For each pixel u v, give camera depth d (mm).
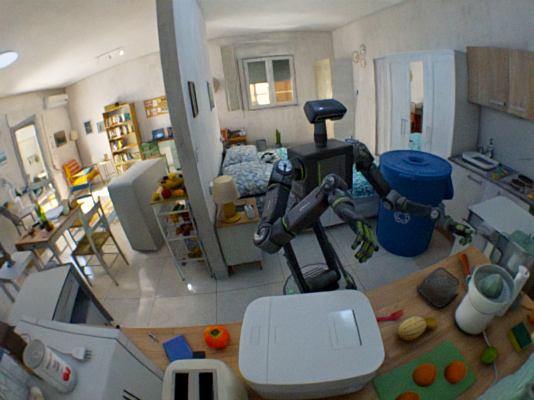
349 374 348
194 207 1691
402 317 622
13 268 1035
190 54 1686
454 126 1757
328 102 963
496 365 322
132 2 1609
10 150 2273
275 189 922
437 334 521
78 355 285
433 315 590
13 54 1012
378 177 1147
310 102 944
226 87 4868
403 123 2543
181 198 1675
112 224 3051
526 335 321
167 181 1817
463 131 1799
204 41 2787
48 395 163
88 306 972
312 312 506
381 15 2862
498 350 362
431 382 373
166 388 333
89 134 4622
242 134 5150
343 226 2553
